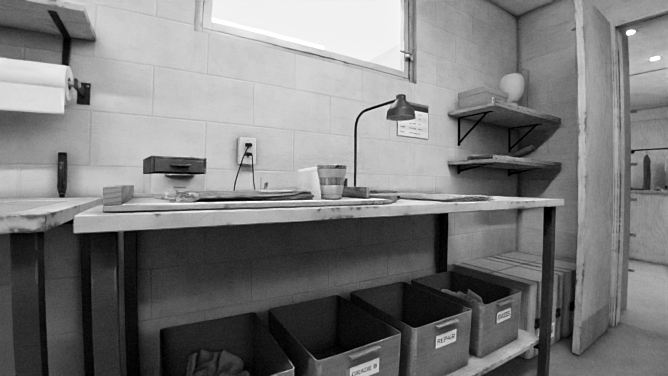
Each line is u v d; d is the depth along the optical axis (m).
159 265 1.211
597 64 1.761
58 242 1.041
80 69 1.065
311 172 0.951
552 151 2.346
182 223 0.587
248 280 1.400
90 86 1.080
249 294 1.403
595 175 1.732
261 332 1.125
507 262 2.110
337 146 1.638
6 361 0.962
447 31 2.091
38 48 0.998
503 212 2.467
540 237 2.422
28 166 0.994
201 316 1.296
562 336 1.874
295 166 1.514
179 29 1.234
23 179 0.987
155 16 1.186
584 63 1.639
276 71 1.456
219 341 1.153
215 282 1.325
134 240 1.108
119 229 0.533
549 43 2.350
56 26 0.962
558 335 1.823
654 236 3.708
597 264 1.779
